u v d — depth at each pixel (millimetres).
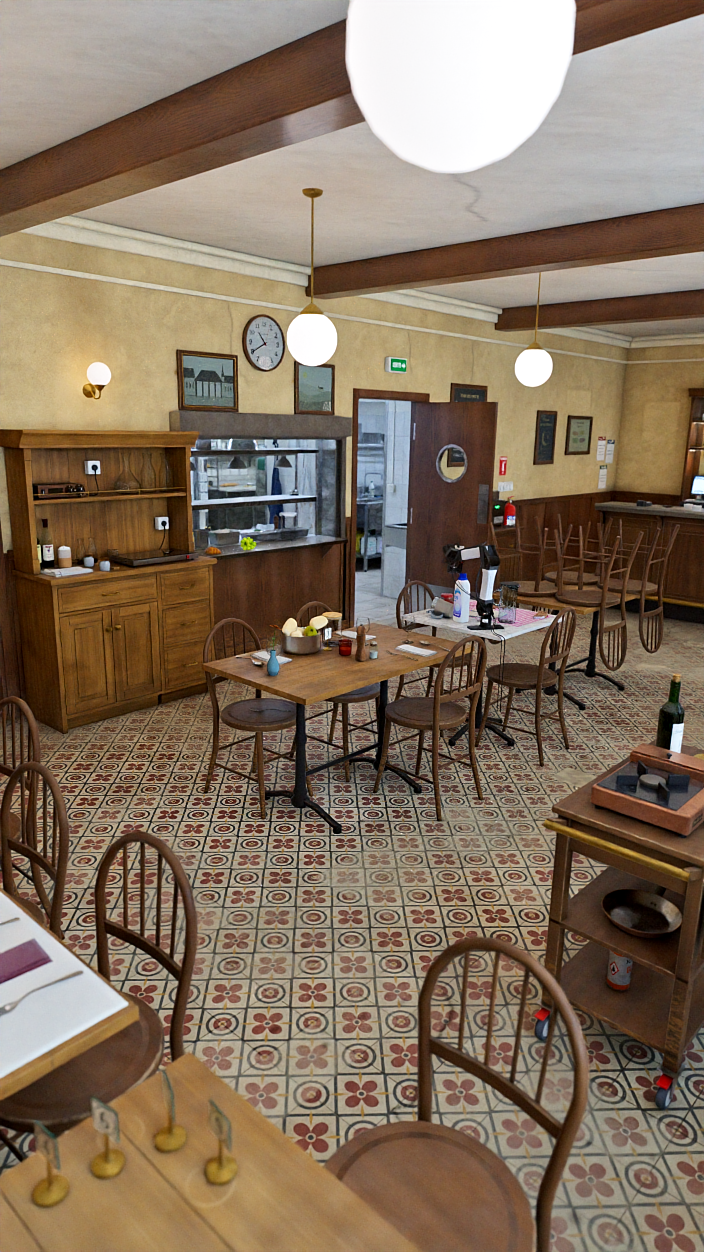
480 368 8065
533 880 3367
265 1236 1100
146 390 5369
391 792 4156
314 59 2478
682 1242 1872
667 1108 2242
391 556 8852
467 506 7363
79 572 4809
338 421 6561
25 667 5049
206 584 5429
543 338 8811
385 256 5644
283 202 4359
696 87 2817
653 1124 2189
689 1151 2109
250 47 2579
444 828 3792
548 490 9499
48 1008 1520
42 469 4907
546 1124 1465
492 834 3744
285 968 2793
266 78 2624
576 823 2300
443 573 7673
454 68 885
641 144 3384
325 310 6404
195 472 8229
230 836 3682
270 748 4695
